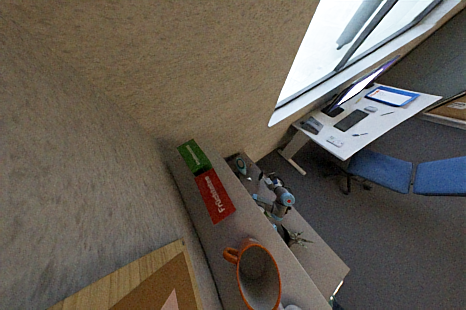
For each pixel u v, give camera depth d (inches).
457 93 82.67
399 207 68.00
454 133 88.45
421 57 83.47
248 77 22.74
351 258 57.90
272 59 23.22
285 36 21.61
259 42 19.37
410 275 56.98
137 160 10.44
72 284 4.01
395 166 59.10
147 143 15.39
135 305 4.23
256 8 16.35
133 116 16.53
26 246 3.78
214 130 28.34
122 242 5.51
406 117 59.13
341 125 57.57
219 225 13.35
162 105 17.42
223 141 34.59
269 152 81.63
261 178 37.07
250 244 9.49
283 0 17.84
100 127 8.97
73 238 4.41
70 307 3.28
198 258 10.80
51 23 10.60
